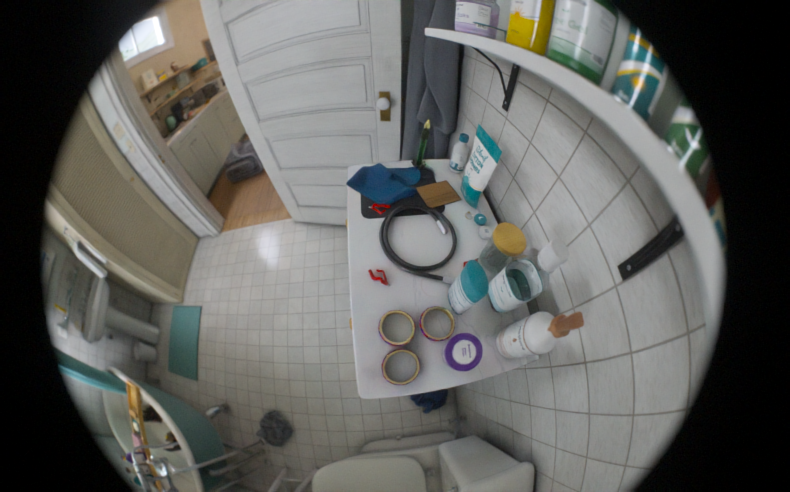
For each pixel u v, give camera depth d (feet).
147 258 3.020
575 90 0.230
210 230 4.996
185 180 3.567
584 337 0.779
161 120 3.700
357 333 1.271
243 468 2.287
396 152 3.047
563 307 0.991
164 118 3.816
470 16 0.578
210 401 3.041
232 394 3.215
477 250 1.516
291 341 3.870
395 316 1.316
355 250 1.548
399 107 2.345
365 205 1.739
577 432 0.593
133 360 2.605
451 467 1.288
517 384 1.441
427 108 1.968
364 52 1.668
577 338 0.837
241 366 3.553
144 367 2.973
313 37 1.466
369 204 1.743
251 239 5.098
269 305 4.234
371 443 2.775
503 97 1.169
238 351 3.710
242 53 1.465
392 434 2.981
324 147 3.121
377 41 1.522
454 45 1.241
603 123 0.460
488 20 0.561
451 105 1.844
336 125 2.706
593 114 0.495
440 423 3.037
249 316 4.106
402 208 1.644
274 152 3.265
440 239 1.570
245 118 2.514
